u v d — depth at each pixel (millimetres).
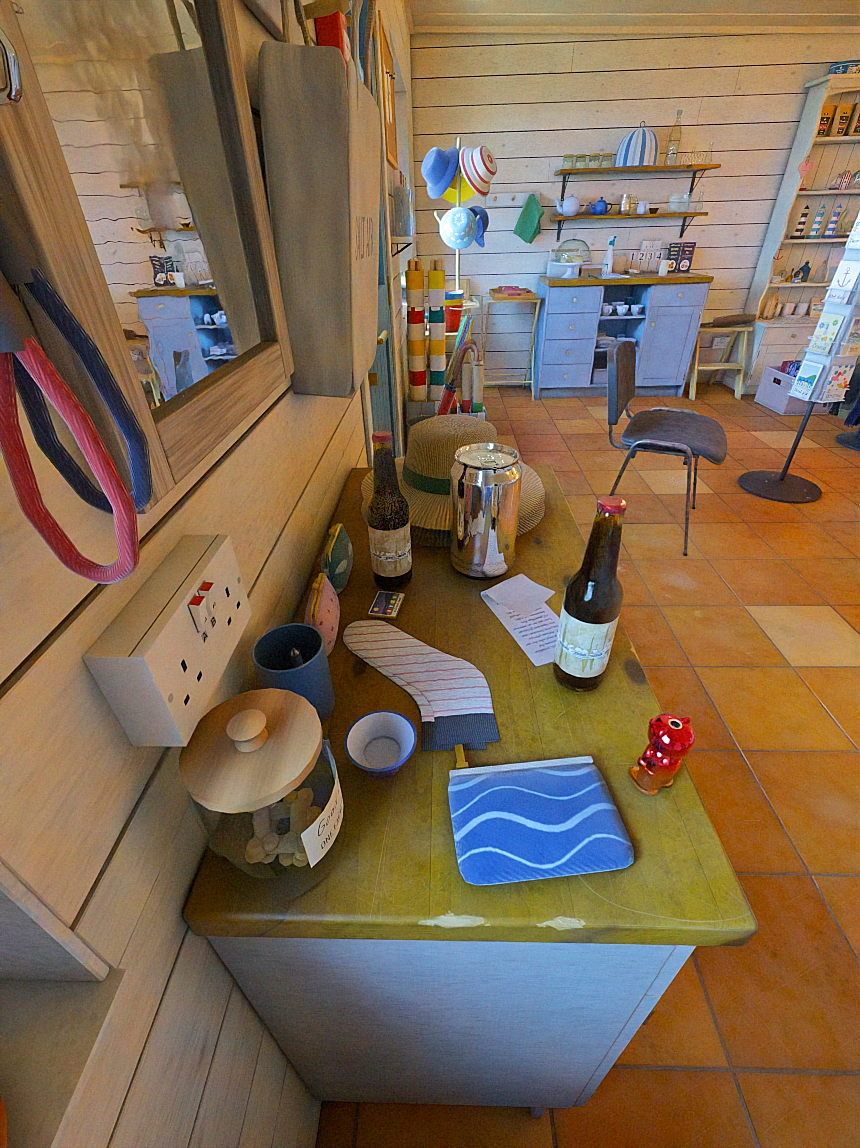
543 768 488
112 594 331
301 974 493
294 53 528
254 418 580
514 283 4233
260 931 411
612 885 413
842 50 3405
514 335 4461
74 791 296
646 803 471
